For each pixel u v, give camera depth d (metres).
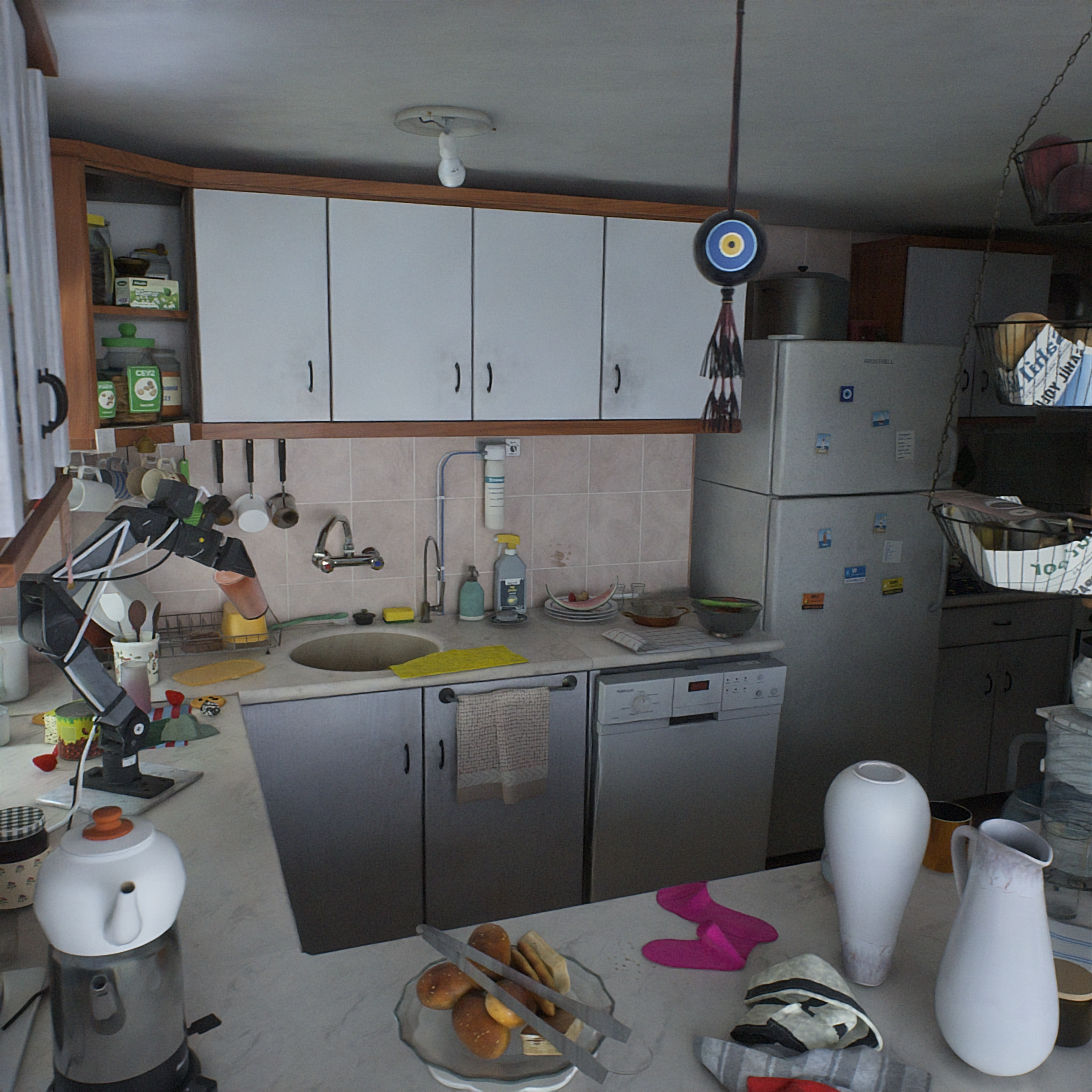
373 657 3.172
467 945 1.242
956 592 3.785
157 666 2.601
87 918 1.043
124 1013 1.076
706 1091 1.185
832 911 1.578
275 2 1.493
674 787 3.022
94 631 2.710
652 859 3.054
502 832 2.909
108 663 2.704
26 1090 1.170
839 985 1.316
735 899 1.608
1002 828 1.230
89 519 2.928
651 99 2.017
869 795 1.335
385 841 2.787
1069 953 1.471
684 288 3.104
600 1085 1.192
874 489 3.412
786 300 3.413
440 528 3.303
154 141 2.498
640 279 3.048
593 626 3.229
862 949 1.395
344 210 2.716
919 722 3.653
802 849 3.561
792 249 3.903
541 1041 1.192
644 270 3.048
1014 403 1.327
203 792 1.968
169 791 1.946
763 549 3.386
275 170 2.869
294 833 2.691
